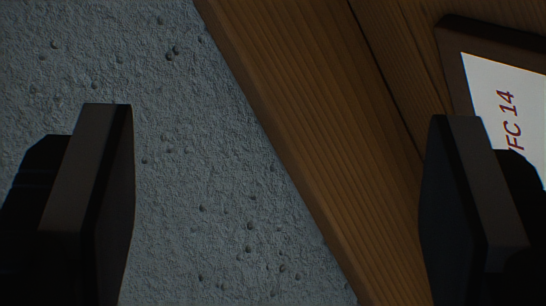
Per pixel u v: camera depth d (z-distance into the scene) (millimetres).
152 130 474
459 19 450
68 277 109
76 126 141
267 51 478
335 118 511
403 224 553
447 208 136
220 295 514
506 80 439
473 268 121
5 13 421
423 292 572
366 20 506
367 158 529
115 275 139
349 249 532
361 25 512
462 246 126
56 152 142
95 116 144
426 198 153
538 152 457
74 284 116
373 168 533
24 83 431
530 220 131
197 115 488
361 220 534
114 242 137
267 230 526
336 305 565
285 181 528
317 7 492
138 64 463
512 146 468
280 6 479
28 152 142
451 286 132
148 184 477
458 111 481
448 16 454
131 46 460
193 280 502
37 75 434
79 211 122
